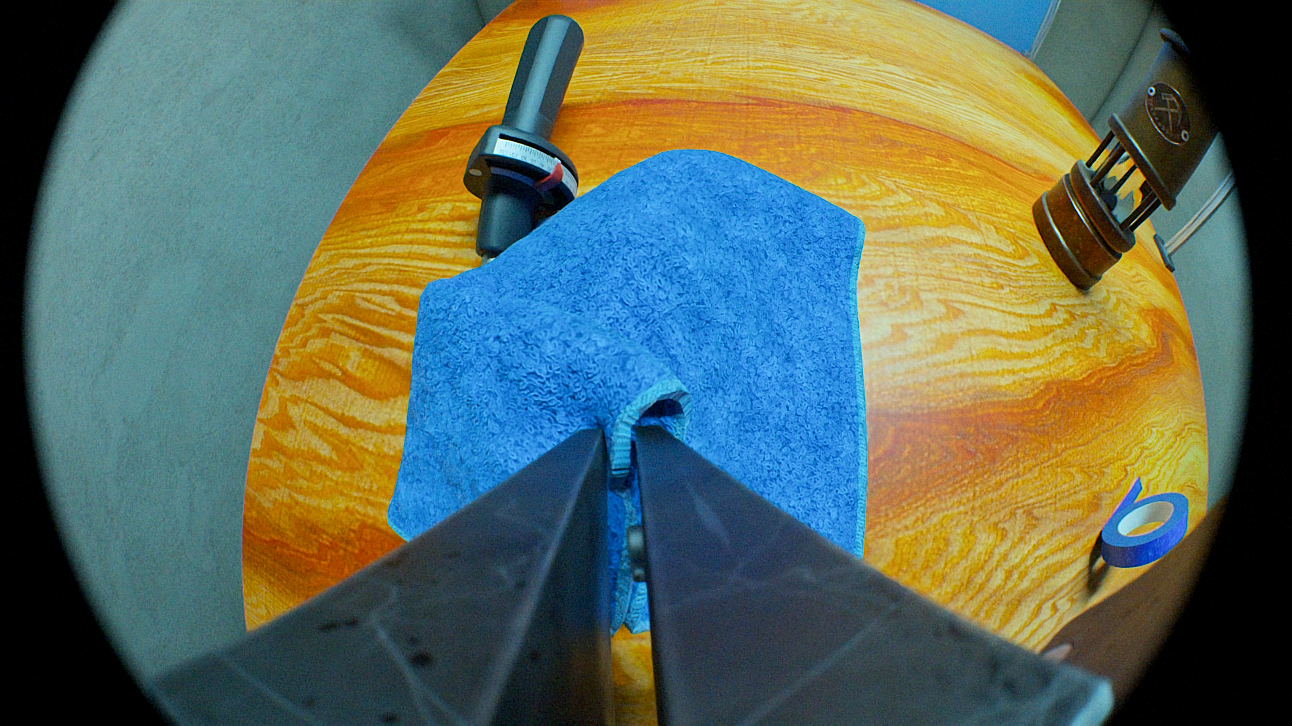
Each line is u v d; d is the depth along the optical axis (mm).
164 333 225
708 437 118
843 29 279
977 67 265
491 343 98
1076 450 95
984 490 104
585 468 54
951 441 117
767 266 141
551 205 177
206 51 159
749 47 252
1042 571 76
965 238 156
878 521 110
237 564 295
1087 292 130
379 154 241
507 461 88
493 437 92
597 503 63
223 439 339
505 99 244
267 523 123
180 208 228
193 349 288
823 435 123
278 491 131
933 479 112
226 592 240
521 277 130
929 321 140
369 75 575
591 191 143
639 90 228
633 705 89
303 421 148
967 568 92
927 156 185
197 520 237
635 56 254
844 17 299
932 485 111
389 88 654
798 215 145
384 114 668
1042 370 119
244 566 108
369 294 177
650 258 115
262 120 348
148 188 151
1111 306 121
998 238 155
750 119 204
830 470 117
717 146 195
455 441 101
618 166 194
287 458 140
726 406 123
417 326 115
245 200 365
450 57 838
